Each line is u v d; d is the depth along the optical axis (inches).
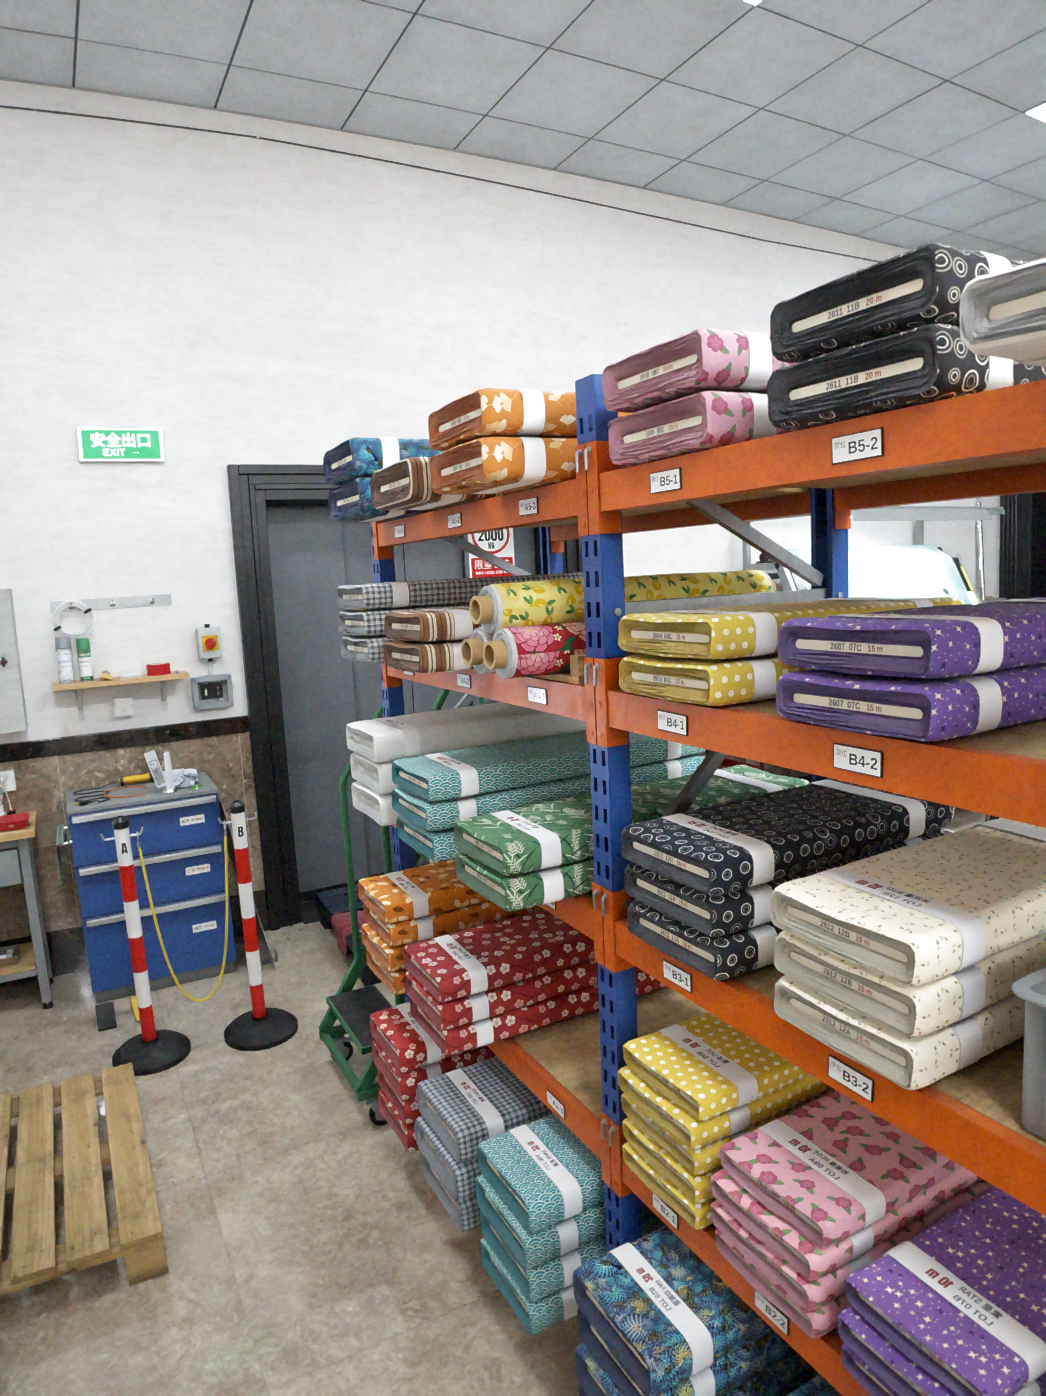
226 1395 68.01
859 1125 50.36
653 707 51.65
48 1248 78.72
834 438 37.48
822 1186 45.42
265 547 160.41
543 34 132.49
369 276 165.10
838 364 36.24
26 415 140.23
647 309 195.84
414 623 71.15
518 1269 66.53
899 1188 45.09
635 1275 55.56
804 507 66.75
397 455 79.26
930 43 136.51
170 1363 71.18
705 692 46.60
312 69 138.52
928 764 35.17
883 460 35.47
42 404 141.19
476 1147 75.05
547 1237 63.99
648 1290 54.21
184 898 143.42
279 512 171.52
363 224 163.47
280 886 167.80
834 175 187.68
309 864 181.55
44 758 146.10
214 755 159.73
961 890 40.35
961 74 146.01
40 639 144.73
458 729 85.19
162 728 154.53
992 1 124.76
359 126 158.39
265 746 163.83
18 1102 104.39
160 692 154.88
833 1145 48.83
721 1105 51.48
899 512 200.05
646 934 53.87
